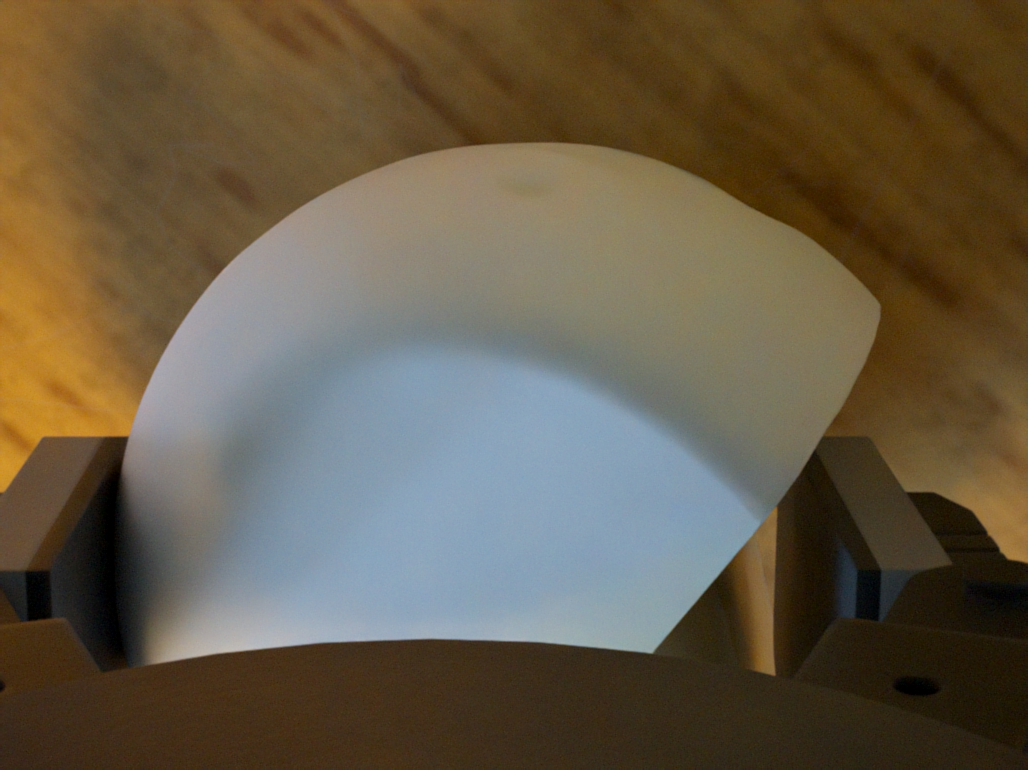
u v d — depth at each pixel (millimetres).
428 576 157
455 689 53
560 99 185
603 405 150
